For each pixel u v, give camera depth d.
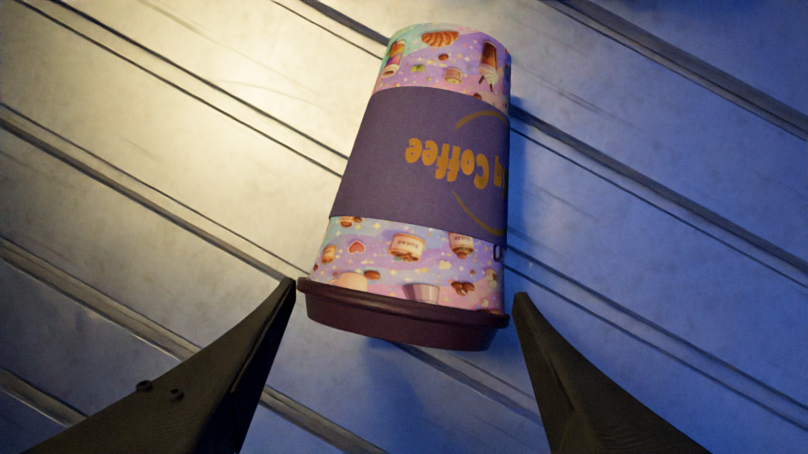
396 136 0.172
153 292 0.243
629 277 0.232
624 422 0.117
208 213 0.241
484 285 0.169
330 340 0.240
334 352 0.240
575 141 0.232
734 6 0.226
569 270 0.233
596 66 0.229
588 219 0.232
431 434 0.239
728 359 0.231
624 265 0.232
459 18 0.232
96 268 0.244
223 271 0.241
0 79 0.243
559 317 0.234
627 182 0.242
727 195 0.229
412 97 0.175
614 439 0.111
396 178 0.167
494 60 0.184
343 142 0.236
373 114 0.184
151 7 0.239
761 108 0.238
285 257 0.239
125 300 0.244
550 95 0.231
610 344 0.233
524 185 0.233
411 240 0.162
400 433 0.240
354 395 0.240
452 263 0.163
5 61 0.243
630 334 0.234
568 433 0.124
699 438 0.233
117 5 0.239
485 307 0.168
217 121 0.239
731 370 0.243
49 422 0.248
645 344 0.233
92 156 0.255
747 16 0.226
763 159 0.227
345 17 0.235
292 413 0.248
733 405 0.232
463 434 0.238
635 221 0.231
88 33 0.253
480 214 0.170
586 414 0.119
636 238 0.231
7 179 0.245
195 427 0.106
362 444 0.253
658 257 0.231
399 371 0.239
